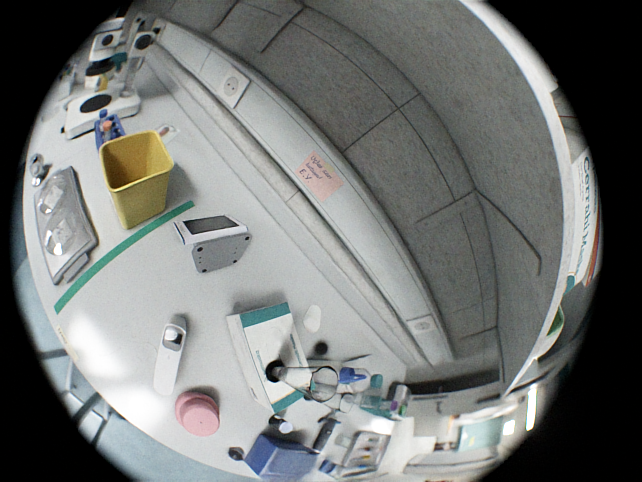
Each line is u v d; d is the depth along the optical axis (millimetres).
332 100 288
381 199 363
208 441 143
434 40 59
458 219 298
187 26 207
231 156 448
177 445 100
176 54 257
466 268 337
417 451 1422
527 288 110
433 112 218
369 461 267
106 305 153
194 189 366
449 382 665
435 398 534
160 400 142
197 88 369
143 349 172
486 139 111
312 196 379
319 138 304
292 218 477
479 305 358
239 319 254
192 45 232
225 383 238
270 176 453
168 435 104
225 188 432
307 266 516
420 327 436
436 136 241
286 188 454
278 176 443
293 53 246
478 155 158
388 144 295
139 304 202
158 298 232
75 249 119
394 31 93
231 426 190
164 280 253
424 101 214
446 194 288
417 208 335
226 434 173
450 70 81
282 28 205
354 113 288
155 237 267
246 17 191
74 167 130
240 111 327
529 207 78
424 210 329
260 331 260
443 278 384
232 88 289
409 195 330
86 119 120
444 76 100
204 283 306
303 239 501
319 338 430
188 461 291
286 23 193
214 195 400
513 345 159
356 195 336
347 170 318
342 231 395
